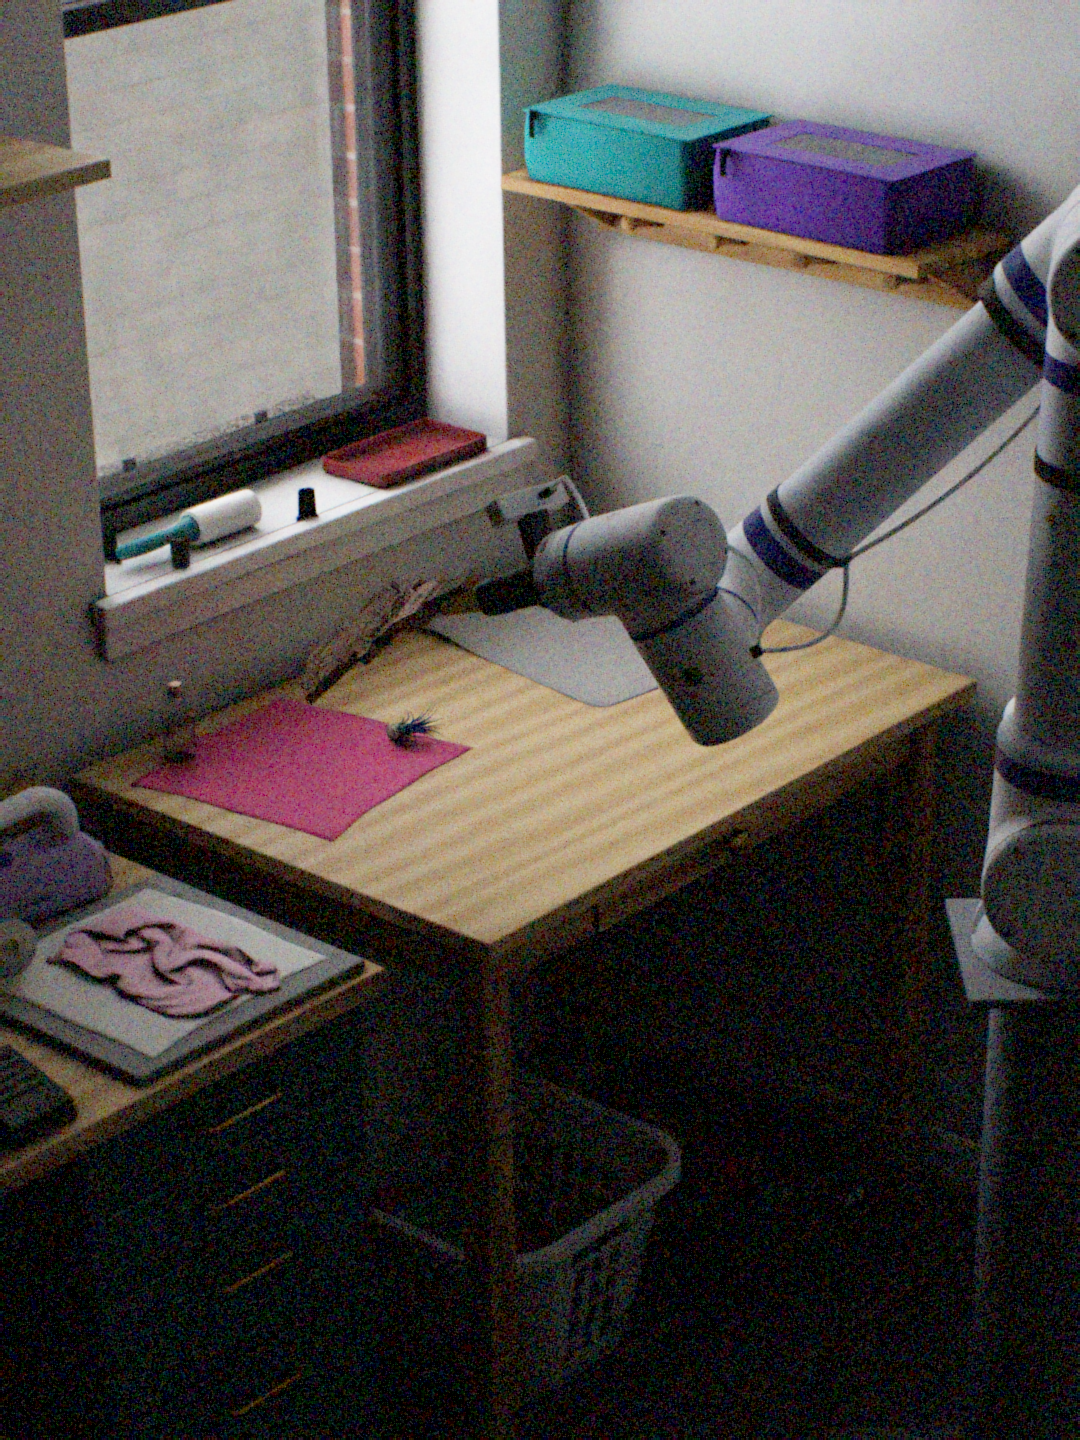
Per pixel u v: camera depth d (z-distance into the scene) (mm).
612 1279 4262
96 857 3707
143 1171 3398
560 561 3161
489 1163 3708
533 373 4398
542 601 3234
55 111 3613
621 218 4265
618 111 4057
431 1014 4656
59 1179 3356
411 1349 4129
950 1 3818
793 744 3972
